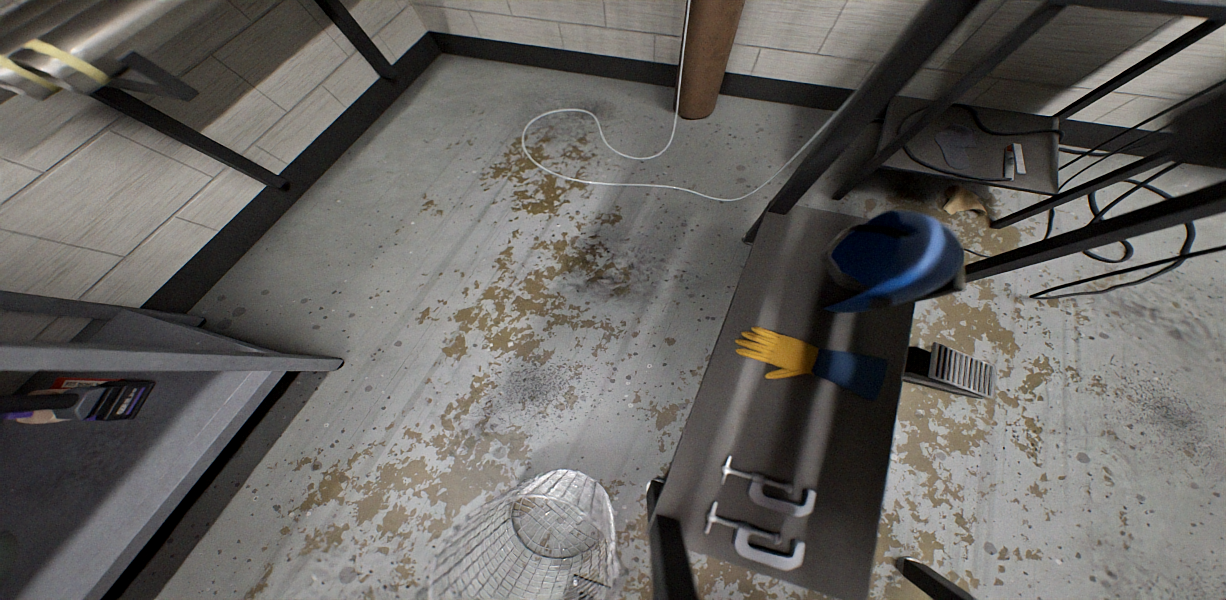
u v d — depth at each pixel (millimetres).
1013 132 938
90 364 510
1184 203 534
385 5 1182
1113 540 730
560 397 890
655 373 904
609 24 1139
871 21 938
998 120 970
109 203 813
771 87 1209
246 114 970
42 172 717
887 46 987
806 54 1068
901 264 468
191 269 997
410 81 1376
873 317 726
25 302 714
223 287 1057
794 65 1111
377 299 1020
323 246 1101
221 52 879
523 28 1237
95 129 755
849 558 570
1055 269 970
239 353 711
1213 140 93
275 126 1040
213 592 759
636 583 735
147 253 903
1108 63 891
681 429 849
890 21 926
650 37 1146
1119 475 775
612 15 1107
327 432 880
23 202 711
